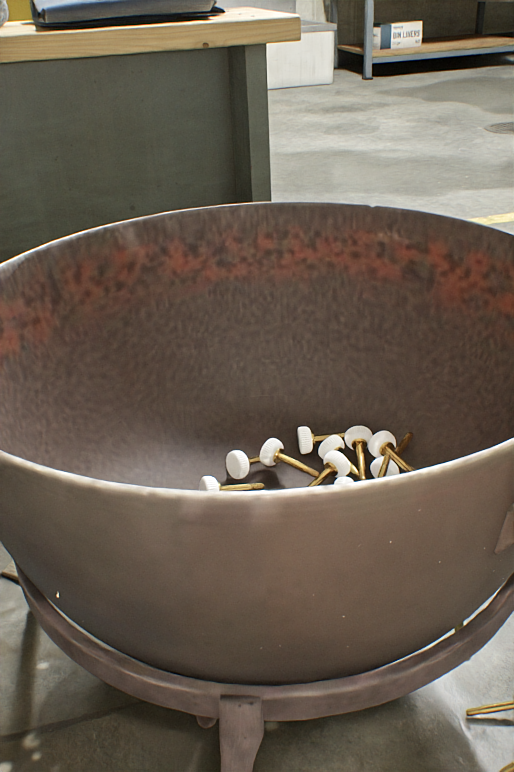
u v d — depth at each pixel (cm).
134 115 134.7
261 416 68.2
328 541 30.6
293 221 65.1
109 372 63.5
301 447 63.5
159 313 65.8
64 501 31.6
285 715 39.0
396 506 30.2
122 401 64.3
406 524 31.1
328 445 62.3
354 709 39.4
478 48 368.3
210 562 31.4
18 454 53.4
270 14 124.5
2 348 53.8
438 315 61.7
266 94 127.0
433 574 34.0
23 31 114.4
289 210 64.7
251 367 69.0
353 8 398.8
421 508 30.8
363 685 38.7
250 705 38.0
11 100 128.2
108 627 37.9
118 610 35.7
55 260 58.3
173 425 66.3
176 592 33.1
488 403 57.6
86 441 60.8
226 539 30.4
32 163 133.9
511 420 54.8
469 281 58.6
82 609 37.8
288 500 29.1
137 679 39.9
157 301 65.4
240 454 61.3
